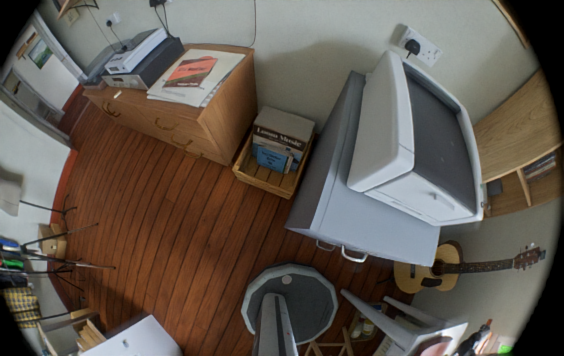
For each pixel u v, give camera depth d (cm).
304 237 104.2
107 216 102.8
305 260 100.2
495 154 22.6
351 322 86.0
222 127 69.4
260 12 42.6
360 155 35.5
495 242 29.0
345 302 91.2
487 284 22.9
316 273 76.3
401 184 26.0
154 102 51.1
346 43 44.4
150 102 51.3
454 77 28.4
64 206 93.1
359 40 40.7
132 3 32.0
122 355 30.7
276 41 54.7
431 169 21.2
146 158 117.5
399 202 33.3
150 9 39.4
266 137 96.5
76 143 124.3
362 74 54.0
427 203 26.9
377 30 33.5
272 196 111.1
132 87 52.3
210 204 109.0
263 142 101.1
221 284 94.7
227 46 60.2
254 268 98.4
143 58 46.7
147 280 91.4
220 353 77.5
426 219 34.5
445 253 51.1
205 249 100.8
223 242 102.5
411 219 37.8
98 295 79.3
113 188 109.8
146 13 41.5
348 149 43.0
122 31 51.0
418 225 37.2
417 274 65.7
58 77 90.9
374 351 71.1
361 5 27.7
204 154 89.6
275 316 47.9
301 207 64.3
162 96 50.7
